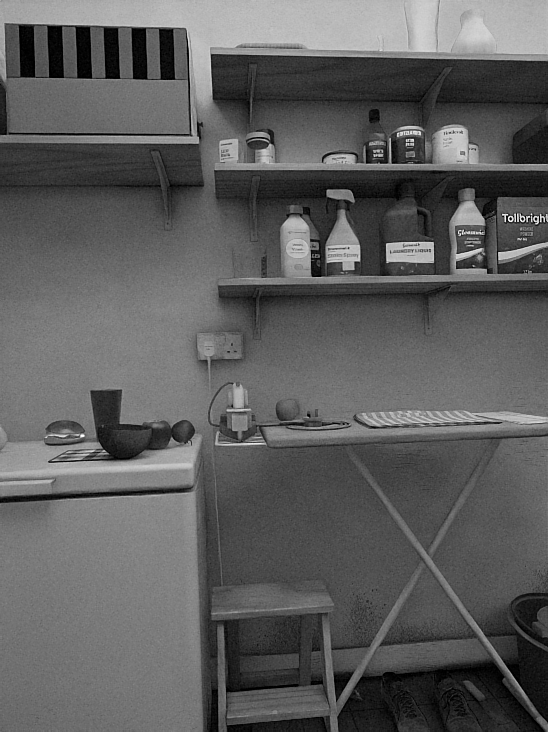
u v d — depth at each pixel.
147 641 1.165
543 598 1.784
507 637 1.845
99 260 1.722
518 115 1.842
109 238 1.724
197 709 1.184
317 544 1.796
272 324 1.774
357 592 1.810
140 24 1.725
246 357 1.768
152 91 1.407
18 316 1.702
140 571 1.162
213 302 1.756
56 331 1.713
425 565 1.573
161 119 1.409
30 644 1.143
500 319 1.845
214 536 1.765
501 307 1.845
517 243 1.624
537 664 1.557
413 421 1.509
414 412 1.632
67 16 1.705
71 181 1.666
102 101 1.395
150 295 1.738
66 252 1.713
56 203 1.708
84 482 1.145
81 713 1.154
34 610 1.143
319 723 1.580
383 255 1.613
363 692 1.720
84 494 1.169
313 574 1.796
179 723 1.173
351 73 1.614
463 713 1.519
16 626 1.140
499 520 1.852
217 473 1.763
